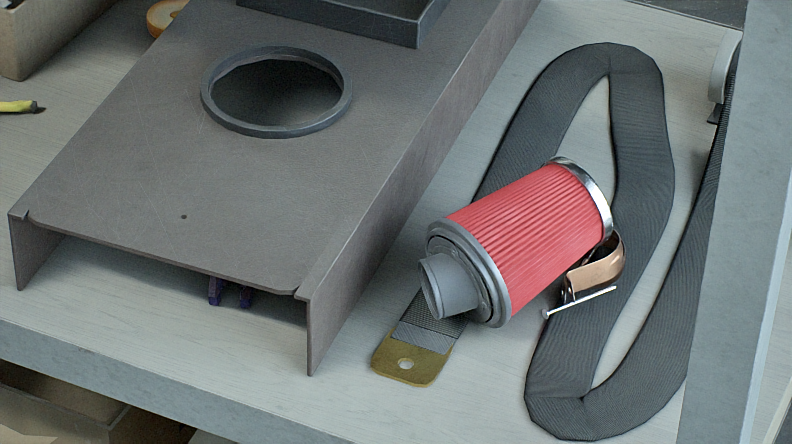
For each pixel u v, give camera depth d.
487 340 1.430
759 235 1.096
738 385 1.168
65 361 1.430
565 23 1.741
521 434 1.359
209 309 1.448
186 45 1.573
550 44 1.716
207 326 1.434
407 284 1.474
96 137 1.480
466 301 1.399
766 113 1.047
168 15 1.712
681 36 1.730
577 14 1.752
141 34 1.713
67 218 1.407
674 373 1.404
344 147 1.478
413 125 1.501
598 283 1.450
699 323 1.152
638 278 1.482
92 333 1.425
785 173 1.064
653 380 1.398
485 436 1.357
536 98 1.650
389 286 1.472
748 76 1.038
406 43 1.575
